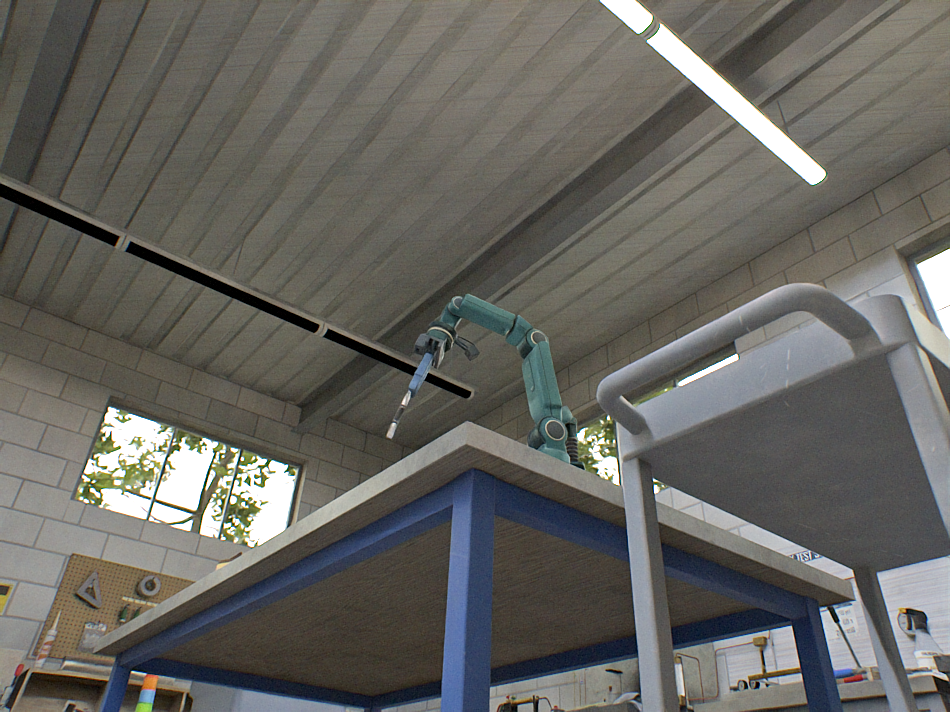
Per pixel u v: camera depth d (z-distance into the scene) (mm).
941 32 3328
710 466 1048
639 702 3257
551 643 1875
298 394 6162
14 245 4718
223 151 4028
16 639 4346
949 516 696
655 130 3758
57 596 4545
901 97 3606
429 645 1938
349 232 4509
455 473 1086
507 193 4203
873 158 3916
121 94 3747
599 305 5045
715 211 4265
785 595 1445
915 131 3766
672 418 995
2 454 4714
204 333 5444
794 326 4139
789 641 3422
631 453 1030
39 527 4663
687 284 4800
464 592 963
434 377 5027
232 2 3322
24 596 4455
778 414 924
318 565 1345
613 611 1626
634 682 4013
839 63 3468
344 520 1249
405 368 4915
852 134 3795
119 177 4210
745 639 3616
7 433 4785
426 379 5013
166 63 3616
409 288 4930
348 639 1916
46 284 5070
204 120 3863
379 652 2022
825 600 1509
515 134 3888
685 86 3597
